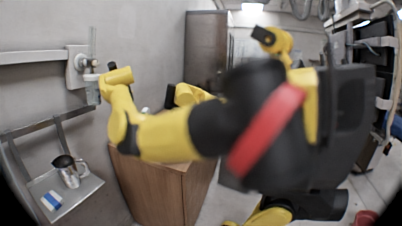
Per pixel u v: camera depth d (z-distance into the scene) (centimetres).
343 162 19.1
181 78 182.6
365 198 66.4
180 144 19.3
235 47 481.7
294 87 15.2
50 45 42.2
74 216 37.0
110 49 77.8
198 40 178.4
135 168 70.0
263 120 14.0
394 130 67.1
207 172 115.5
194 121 18.9
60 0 42.6
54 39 43.8
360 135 17.6
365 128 17.0
